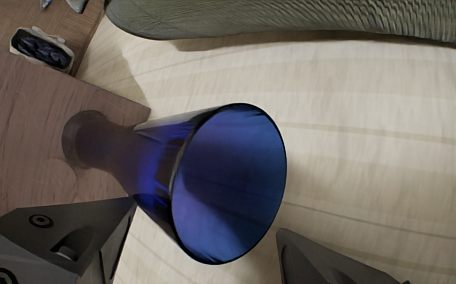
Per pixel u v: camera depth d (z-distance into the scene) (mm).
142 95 321
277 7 107
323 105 149
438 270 74
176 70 279
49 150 206
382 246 103
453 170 84
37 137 195
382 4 76
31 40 503
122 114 261
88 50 800
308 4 96
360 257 109
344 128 136
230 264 163
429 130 99
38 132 195
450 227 78
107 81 461
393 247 98
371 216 112
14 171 178
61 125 213
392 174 110
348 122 135
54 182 211
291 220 144
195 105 236
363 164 123
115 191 263
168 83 282
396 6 74
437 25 73
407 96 112
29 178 190
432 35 83
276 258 142
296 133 158
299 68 168
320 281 67
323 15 104
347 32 147
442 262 74
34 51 535
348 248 115
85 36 871
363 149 125
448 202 83
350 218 120
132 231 256
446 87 94
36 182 196
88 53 772
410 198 100
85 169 236
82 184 235
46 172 204
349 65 142
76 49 855
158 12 137
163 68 303
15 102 173
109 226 69
